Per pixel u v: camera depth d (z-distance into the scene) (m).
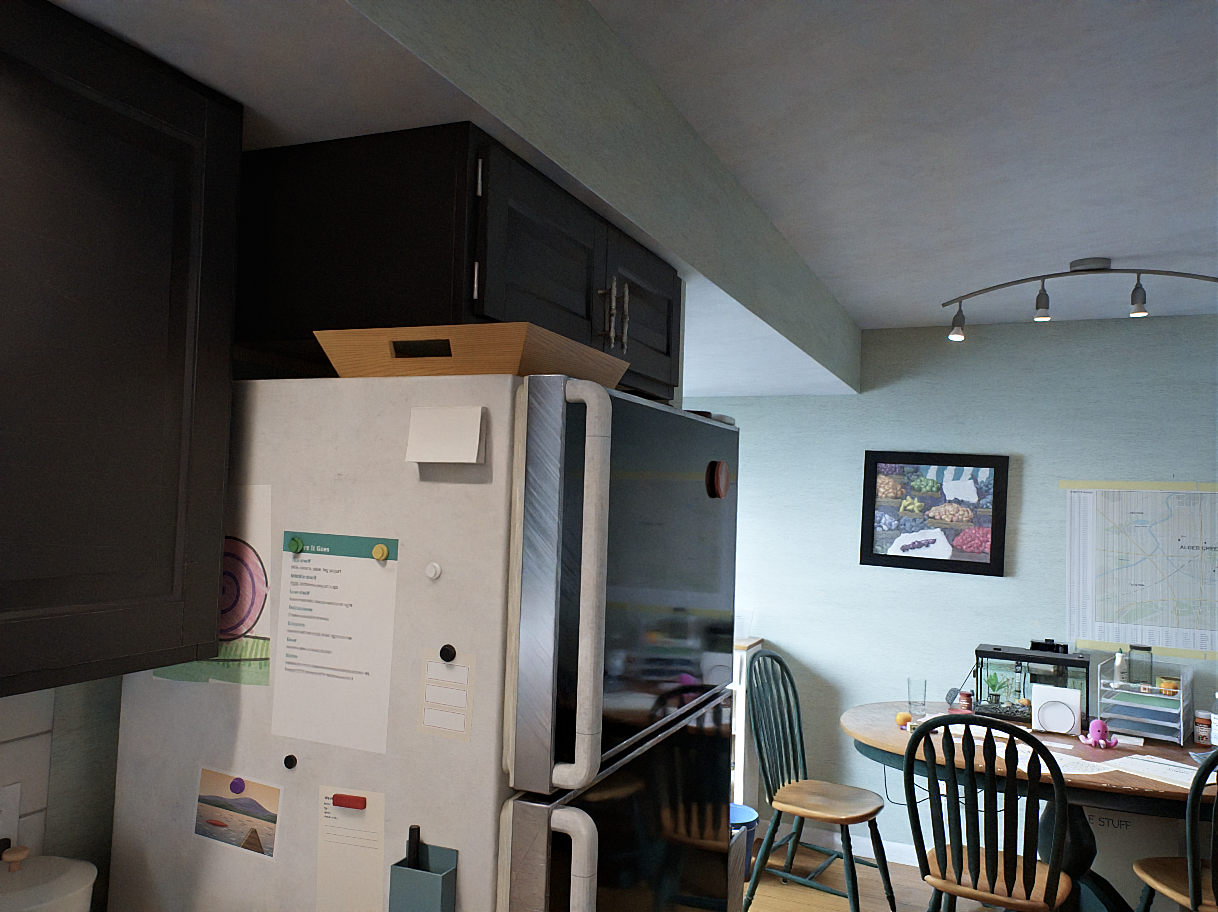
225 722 1.349
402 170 1.389
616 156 1.739
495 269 1.380
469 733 1.195
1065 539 4.136
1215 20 1.640
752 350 3.303
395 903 1.182
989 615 4.237
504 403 1.199
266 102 1.318
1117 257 3.137
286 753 1.304
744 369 3.780
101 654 1.109
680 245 2.076
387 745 1.242
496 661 1.185
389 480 1.262
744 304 2.572
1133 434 4.056
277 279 1.470
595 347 1.712
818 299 3.530
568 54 1.549
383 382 1.273
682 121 2.076
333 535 1.292
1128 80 1.866
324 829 1.273
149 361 1.165
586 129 1.617
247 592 1.345
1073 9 1.610
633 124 1.813
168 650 1.219
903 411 4.423
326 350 1.308
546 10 1.476
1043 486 4.179
